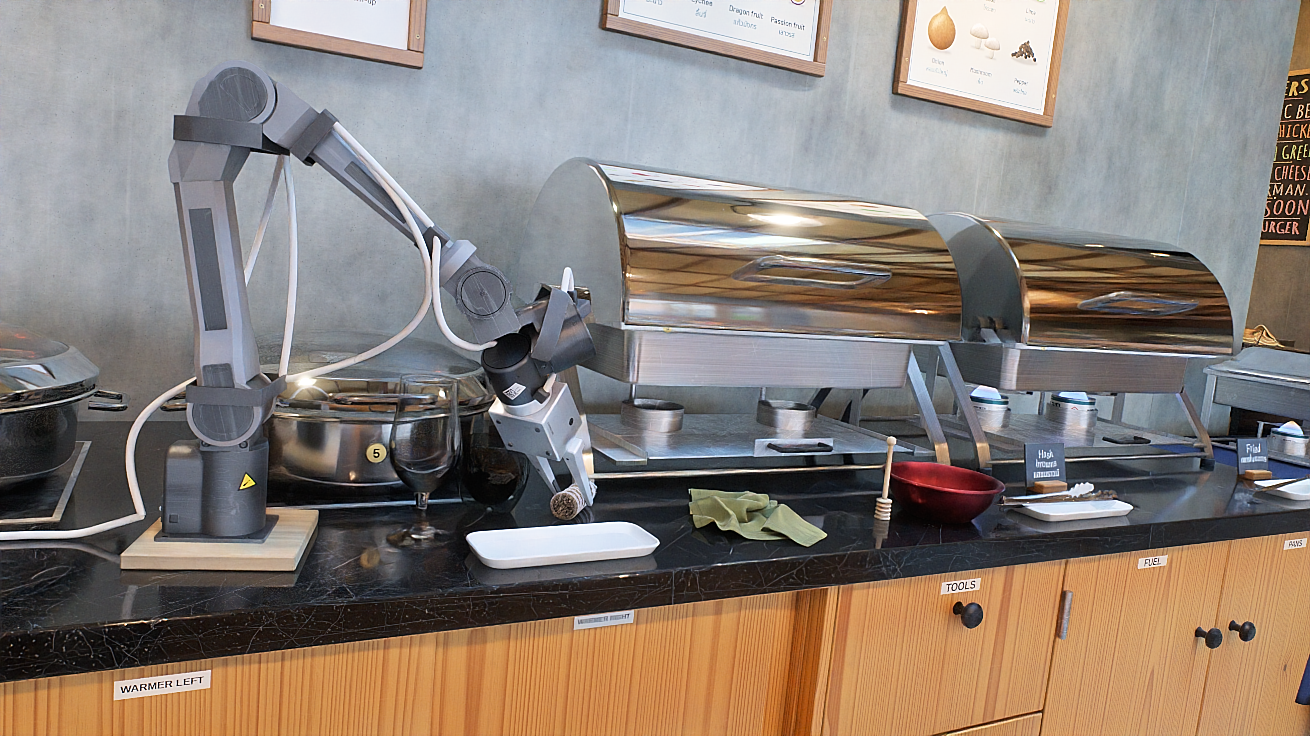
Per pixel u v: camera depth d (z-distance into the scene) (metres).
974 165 2.104
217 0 1.344
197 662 0.749
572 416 0.966
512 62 1.564
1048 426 1.793
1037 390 1.596
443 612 0.807
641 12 1.652
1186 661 1.438
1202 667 1.462
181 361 1.393
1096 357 1.651
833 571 1.018
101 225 1.318
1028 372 1.574
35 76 1.256
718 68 1.753
